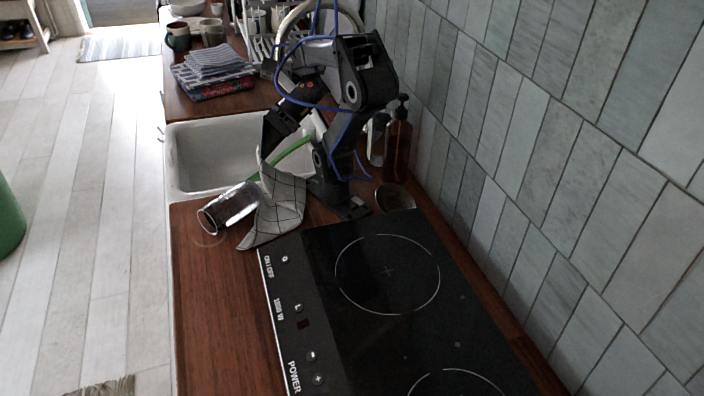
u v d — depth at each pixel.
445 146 0.975
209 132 1.369
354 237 0.899
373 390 0.661
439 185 1.038
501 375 0.685
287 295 0.807
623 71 0.530
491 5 0.741
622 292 0.592
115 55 3.809
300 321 0.761
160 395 1.623
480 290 0.890
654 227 0.529
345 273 0.828
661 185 0.511
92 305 1.906
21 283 1.982
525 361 0.776
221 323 0.815
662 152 0.503
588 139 0.598
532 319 0.791
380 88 0.767
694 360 0.512
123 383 1.653
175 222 1.010
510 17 0.700
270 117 0.984
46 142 2.812
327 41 0.875
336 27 0.765
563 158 0.649
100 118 3.048
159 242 2.195
